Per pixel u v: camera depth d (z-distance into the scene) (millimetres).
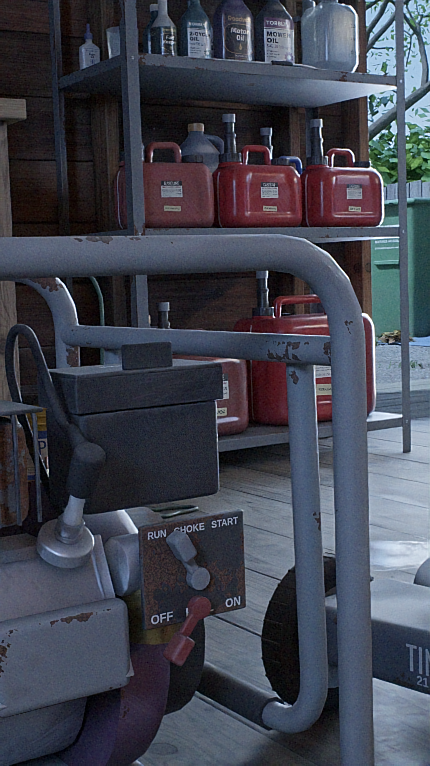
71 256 637
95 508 761
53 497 795
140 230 2566
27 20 2898
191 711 1296
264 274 2979
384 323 8311
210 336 902
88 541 746
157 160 3136
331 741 1199
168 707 889
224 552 790
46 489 819
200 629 872
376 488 2581
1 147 2169
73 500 722
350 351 759
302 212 2965
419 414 3855
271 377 2924
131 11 2517
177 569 770
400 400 4281
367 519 776
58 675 723
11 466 672
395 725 1235
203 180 2688
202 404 803
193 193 2686
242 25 2826
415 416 3806
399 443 3229
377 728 1229
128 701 804
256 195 2788
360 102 3412
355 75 2886
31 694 714
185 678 875
